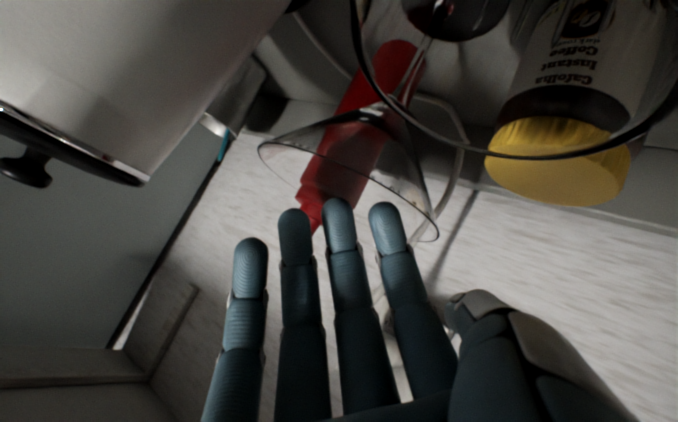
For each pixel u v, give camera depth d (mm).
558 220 310
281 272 132
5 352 380
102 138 155
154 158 204
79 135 148
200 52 188
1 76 142
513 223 326
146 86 171
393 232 131
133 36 160
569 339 272
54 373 367
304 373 99
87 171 195
